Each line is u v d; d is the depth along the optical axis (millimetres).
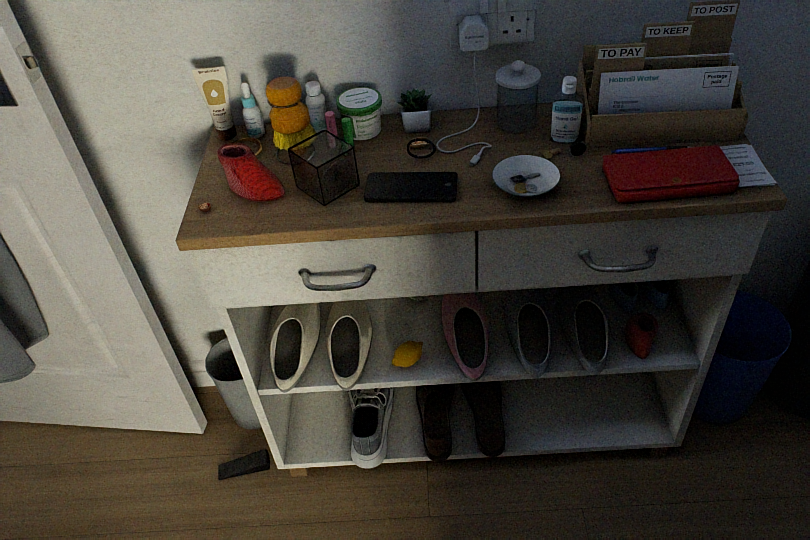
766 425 1691
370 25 1222
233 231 1104
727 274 1194
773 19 1230
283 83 1149
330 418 1701
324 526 1585
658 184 1074
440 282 1192
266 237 1098
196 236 1102
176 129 1358
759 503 1551
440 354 1459
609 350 1435
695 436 1683
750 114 1362
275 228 1102
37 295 1471
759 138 1401
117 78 1281
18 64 1076
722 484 1590
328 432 1672
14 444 1805
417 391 1721
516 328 1417
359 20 1215
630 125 1170
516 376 1413
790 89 1326
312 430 1680
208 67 1270
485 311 1537
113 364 1623
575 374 1412
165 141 1376
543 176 1135
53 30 1216
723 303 1270
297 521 1598
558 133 1198
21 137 1176
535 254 1152
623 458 1654
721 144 1179
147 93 1303
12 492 1704
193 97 1311
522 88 1180
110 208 1488
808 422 1688
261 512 1620
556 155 1190
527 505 1586
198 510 1635
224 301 1213
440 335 1497
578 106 1158
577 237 1128
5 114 1146
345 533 1569
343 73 1283
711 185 1071
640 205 1080
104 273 1392
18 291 1428
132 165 1413
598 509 1568
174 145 1383
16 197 1285
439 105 1334
